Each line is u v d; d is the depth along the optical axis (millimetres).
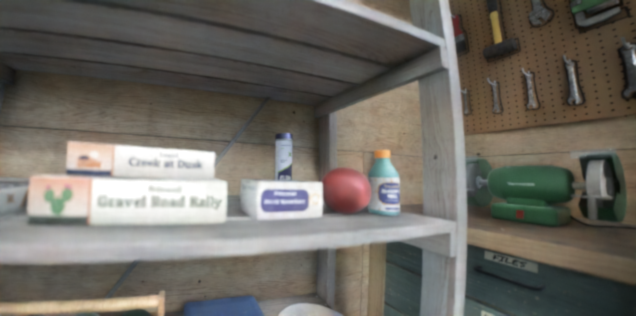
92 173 308
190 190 308
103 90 624
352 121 865
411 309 634
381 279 764
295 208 366
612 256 264
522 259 400
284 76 565
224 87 660
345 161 840
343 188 389
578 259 297
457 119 376
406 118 957
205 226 299
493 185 594
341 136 844
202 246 234
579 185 435
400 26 350
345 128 853
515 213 529
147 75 589
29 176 556
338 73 531
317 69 517
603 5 487
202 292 658
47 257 194
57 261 196
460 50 894
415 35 361
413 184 940
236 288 688
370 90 546
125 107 637
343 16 332
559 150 610
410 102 973
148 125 652
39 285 542
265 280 716
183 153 356
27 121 563
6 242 189
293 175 772
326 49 439
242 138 731
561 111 596
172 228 281
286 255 744
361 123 878
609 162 418
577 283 317
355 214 430
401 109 952
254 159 736
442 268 373
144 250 218
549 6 613
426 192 416
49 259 194
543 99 642
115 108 629
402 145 937
